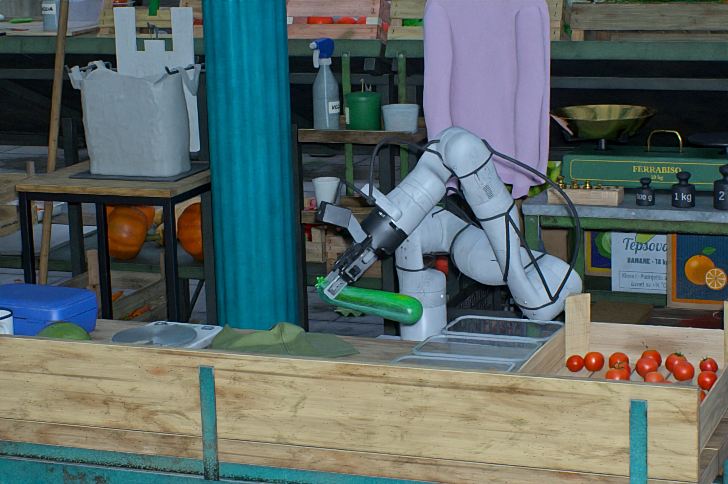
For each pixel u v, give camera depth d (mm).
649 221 4346
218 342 3243
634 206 4375
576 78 4851
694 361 3000
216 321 5428
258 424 2703
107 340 3308
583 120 4493
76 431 2819
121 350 2762
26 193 4954
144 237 6290
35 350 2818
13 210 7025
